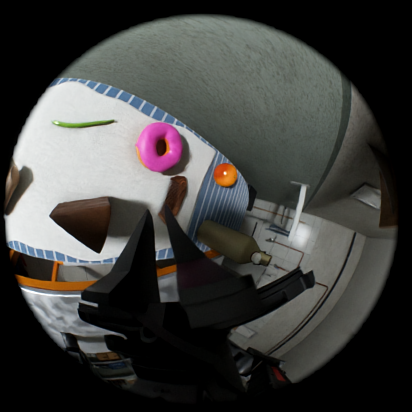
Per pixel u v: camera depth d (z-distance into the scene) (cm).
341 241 90.2
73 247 14.2
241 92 19.5
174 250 6.5
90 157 13.9
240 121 32.2
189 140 28.0
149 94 24.9
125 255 6.4
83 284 15.7
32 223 5.8
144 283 6.7
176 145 22.1
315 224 123.7
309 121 17.4
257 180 92.7
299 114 17.5
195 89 22.1
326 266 100.0
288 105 16.9
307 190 63.4
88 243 12.3
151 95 25.5
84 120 10.0
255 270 144.6
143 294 6.1
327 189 45.1
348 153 15.0
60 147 8.5
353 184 23.5
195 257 6.0
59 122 5.7
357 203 30.5
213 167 37.5
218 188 42.3
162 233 30.4
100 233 13.6
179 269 5.2
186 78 18.1
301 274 5.3
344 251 83.1
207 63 12.3
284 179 66.2
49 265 39.5
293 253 139.5
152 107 18.4
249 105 23.4
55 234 10.8
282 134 29.3
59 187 10.6
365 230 45.2
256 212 186.9
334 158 22.5
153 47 6.3
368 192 15.9
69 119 7.4
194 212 37.0
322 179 40.0
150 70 14.3
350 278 60.9
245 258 29.9
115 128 15.3
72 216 9.9
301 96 11.8
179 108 32.5
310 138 23.1
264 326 133.3
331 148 19.9
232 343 18.6
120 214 21.4
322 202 67.2
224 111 29.6
